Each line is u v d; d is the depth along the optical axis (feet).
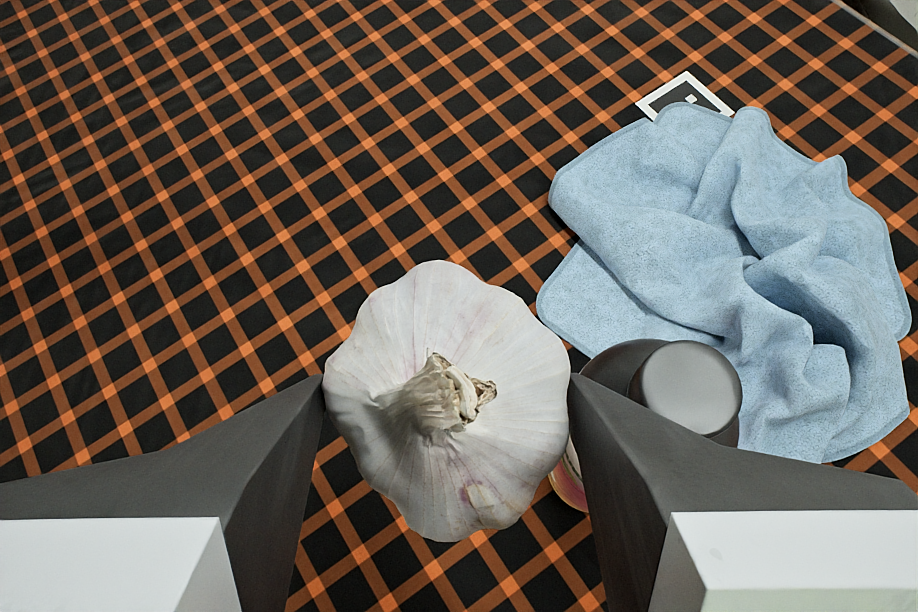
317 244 1.336
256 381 1.223
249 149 1.464
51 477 0.263
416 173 1.383
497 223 1.309
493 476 0.358
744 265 1.143
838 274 1.066
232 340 1.265
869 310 1.035
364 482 1.121
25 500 0.246
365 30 1.581
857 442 1.052
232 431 0.318
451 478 0.357
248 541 0.260
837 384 0.975
